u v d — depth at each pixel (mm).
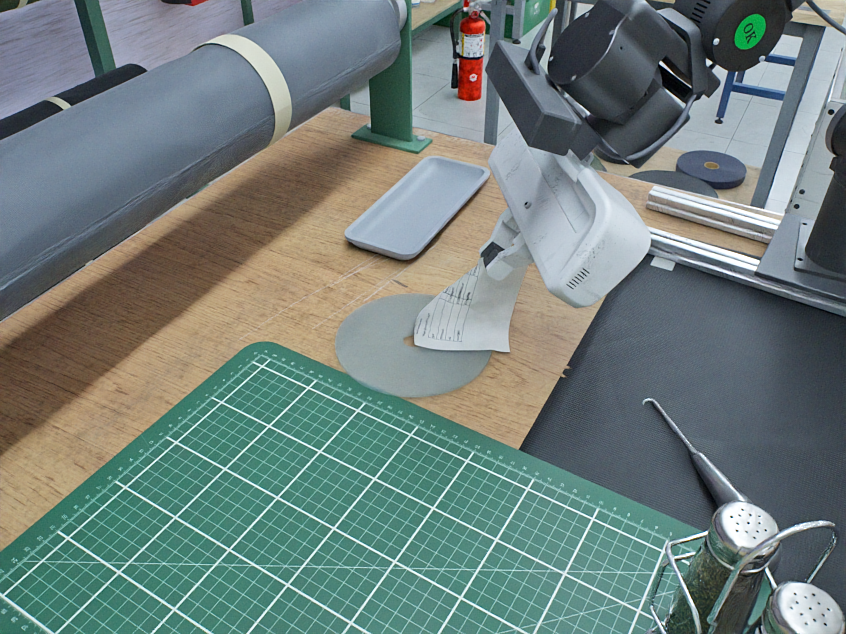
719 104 2948
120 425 595
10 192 482
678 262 768
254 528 518
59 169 508
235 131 630
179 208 850
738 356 660
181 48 2770
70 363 650
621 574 492
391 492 542
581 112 612
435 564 497
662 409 605
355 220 832
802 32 1608
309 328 688
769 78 3357
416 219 826
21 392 623
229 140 627
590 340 676
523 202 598
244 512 528
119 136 545
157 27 2643
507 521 524
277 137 695
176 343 671
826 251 704
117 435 587
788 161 2749
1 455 571
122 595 479
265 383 629
